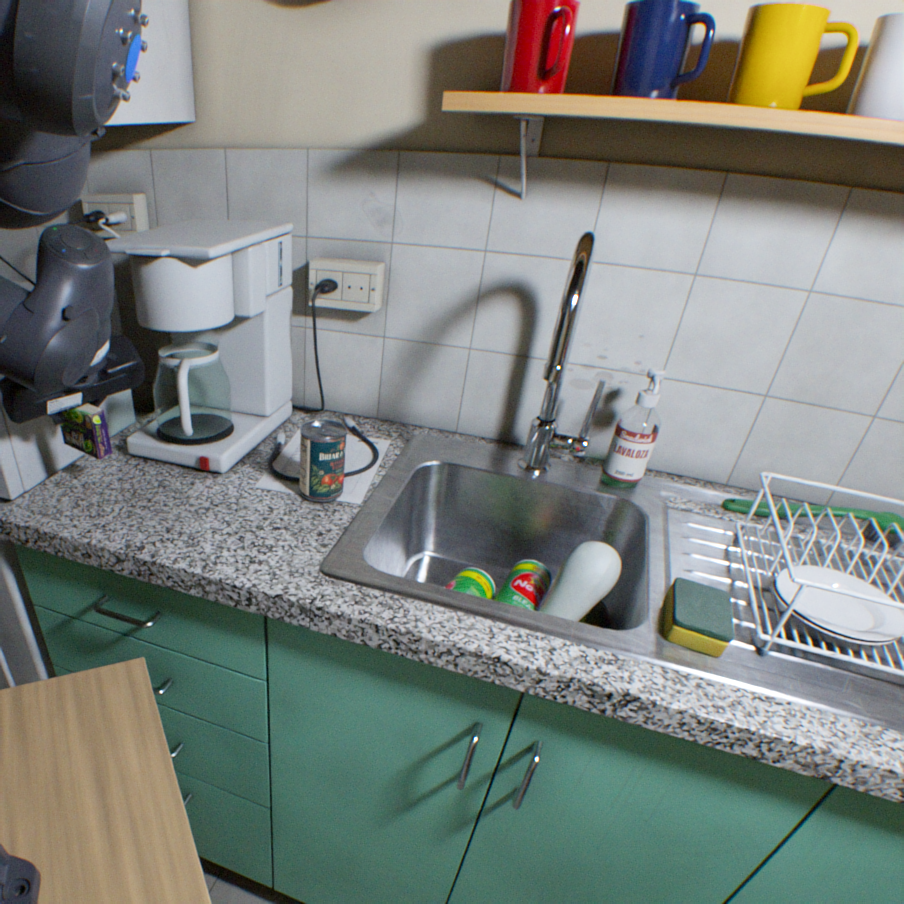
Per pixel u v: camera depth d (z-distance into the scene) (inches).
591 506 38.29
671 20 24.07
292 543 33.75
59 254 24.86
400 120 34.98
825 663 26.46
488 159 34.05
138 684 24.67
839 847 25.70
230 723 39.74
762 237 30.71
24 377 26.18
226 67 36.89
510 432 42.90
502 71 27.99
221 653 35.98
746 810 26.77
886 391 32.02
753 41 23.30
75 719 23.31
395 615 29.05
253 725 38.80
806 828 25.91
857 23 24.54
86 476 40.07
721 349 34.59
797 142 28.06
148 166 42.26
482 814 34.59
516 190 34.40
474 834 35.93
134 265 34.13
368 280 39.45
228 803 45.95
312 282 40.99
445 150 34.97
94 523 35.60
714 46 27.31
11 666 47.51
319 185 38.62
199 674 38.07
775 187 29.25
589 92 30.57
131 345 34.25
